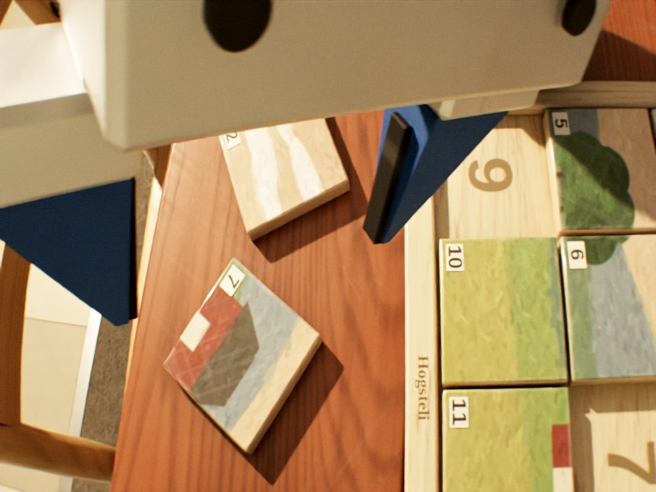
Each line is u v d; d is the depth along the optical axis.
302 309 0.302
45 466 0.505
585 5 0.071
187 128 0.051
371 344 0.290
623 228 0.273
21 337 0.507
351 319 0.296
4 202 0.064
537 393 0.254
